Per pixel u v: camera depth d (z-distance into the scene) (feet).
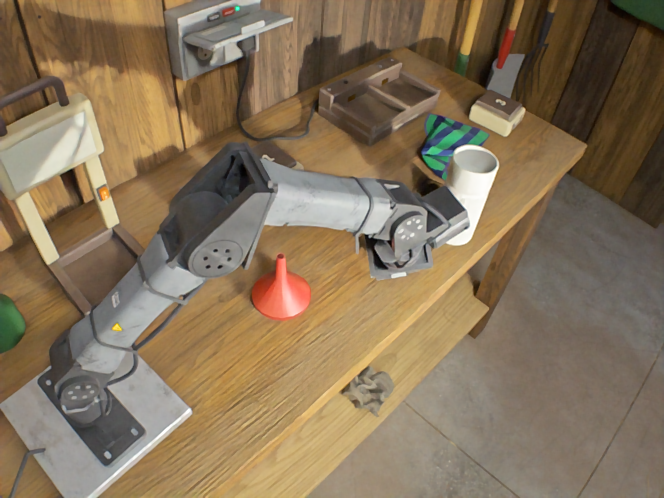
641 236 7.656
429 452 5.244
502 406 5.641
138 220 3.161
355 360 2.646
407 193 2.148
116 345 1.901
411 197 2.136
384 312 2.855
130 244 2.877
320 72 4.265
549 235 7.484
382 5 4.324
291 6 3.581
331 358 2.644
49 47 2.445
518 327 6.364
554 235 7.493
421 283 3.008
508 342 6.208
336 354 2.661
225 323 2.729
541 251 7.256
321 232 3.210
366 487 4.962
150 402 2.340
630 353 6.208
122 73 2.888
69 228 3.075
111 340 1.870
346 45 4.294
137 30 2.789
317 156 3.690
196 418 2.371
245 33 2.820
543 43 6.799
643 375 6.001
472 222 3.092
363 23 4.279
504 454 5.269
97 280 2.782
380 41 4.623
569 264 7.135
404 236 2.162
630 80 6.884
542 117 8.292
